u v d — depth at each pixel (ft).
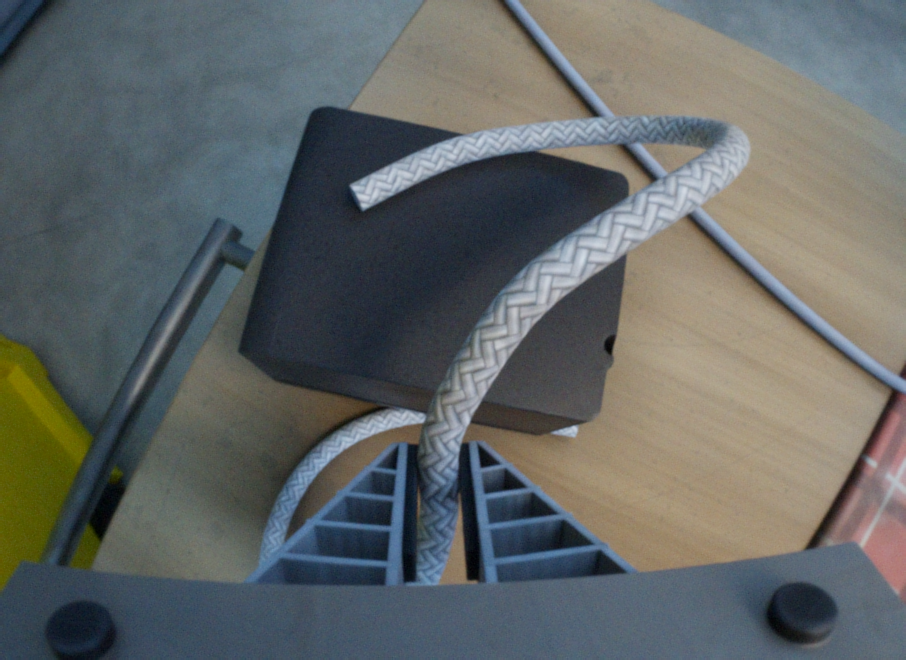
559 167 0.587
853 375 0.792
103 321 3.560
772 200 0.857
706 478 0.757
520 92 0.895
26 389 3.083
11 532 2.003
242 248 0.986
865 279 0.829
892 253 0.841
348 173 0.559
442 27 0.925
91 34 4.152
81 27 4.176
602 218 0.324
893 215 0.858
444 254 0.552
